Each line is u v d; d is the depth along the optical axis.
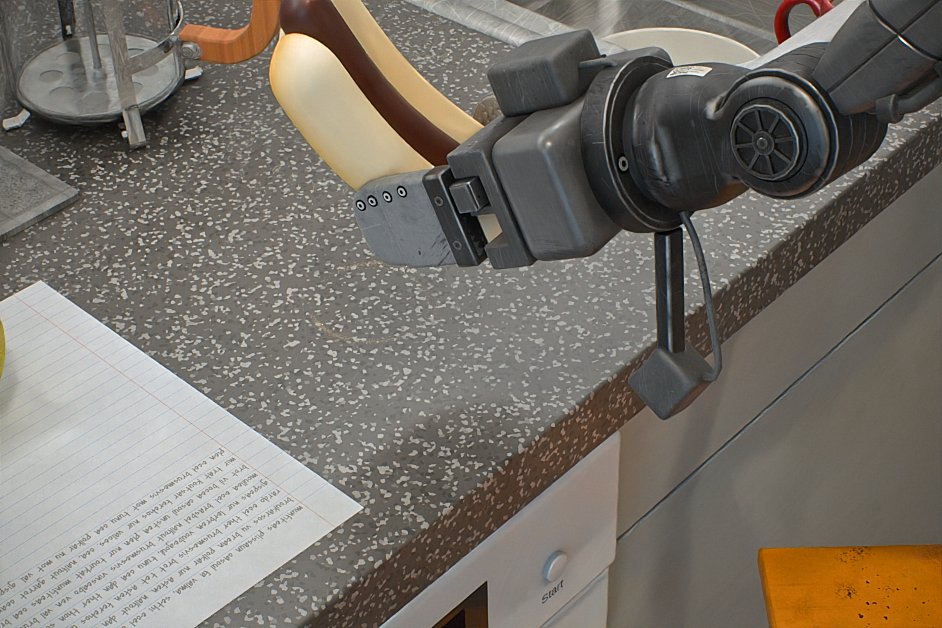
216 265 0.892
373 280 0.879
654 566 1.043
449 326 0.849
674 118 0.660
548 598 0.911
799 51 0.647
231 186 0.947
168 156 0.972
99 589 0.718
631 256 0.890
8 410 0.807
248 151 0.974
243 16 1.096
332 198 0.937
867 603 0.963
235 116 1.003
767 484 1.125
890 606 0.961
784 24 1.304
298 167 0.961
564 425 0.800
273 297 0.870
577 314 0.854
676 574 1.073
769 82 0.627
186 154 0.973
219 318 0.858
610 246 0.897
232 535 0.741
